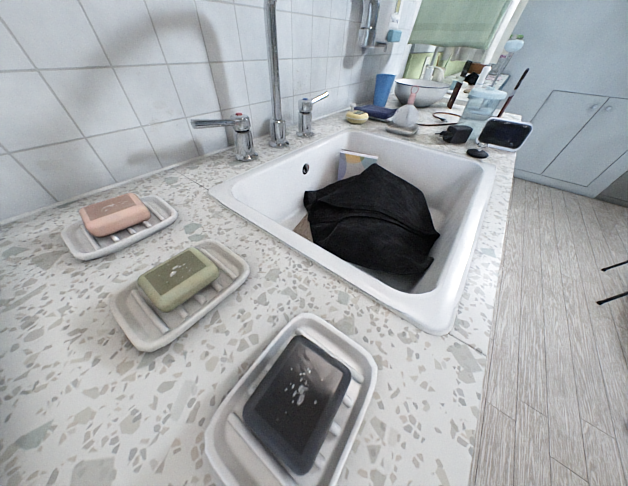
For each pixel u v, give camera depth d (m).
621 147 1.798
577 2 1.566
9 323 0.183
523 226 1.693
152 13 0.290
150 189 0.342
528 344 1.021
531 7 1.693
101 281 0.216
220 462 0.120
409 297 0.213
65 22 0.240
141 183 0.354
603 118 1.773
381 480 0.126
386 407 0.152
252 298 0.209
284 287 0.220
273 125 0.459
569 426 0.805
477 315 0.206
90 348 0.171
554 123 1.948
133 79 0.305
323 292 0.218
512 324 1.091
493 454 0.741
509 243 1.540
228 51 0.384
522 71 1.896
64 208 0.298
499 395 0.867
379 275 0.401
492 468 0.717
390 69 0.901
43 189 0.286
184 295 0.181
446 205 0.538
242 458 0.125
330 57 0.592
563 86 1.807
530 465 0.725
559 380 0.915
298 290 0.218
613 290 1.274
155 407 0.146
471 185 0.452
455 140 0.549
